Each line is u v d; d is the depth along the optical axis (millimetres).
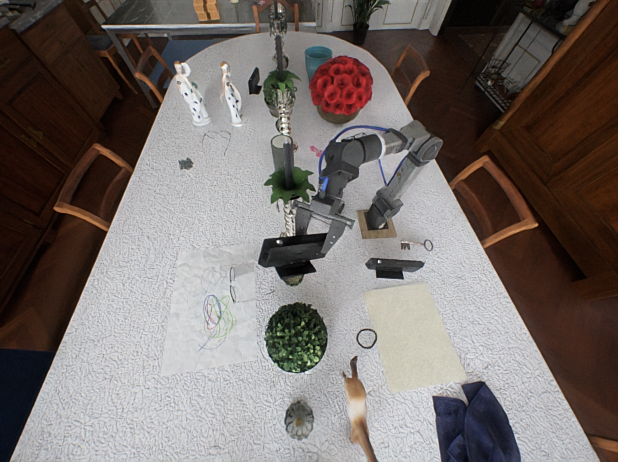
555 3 1839
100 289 792
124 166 1059
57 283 1550
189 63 1635
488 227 910
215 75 1555
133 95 2735
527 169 1810
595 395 1248
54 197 1729
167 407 629
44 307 1469
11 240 1454
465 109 2624
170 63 2676
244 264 846
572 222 1545
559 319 1448
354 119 1310
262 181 1060
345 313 759
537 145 1742
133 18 2004
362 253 872
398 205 761
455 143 2318
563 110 1576
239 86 1485
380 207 813
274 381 660
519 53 2392
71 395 639
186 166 1089
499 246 1714
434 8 3587
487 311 762
